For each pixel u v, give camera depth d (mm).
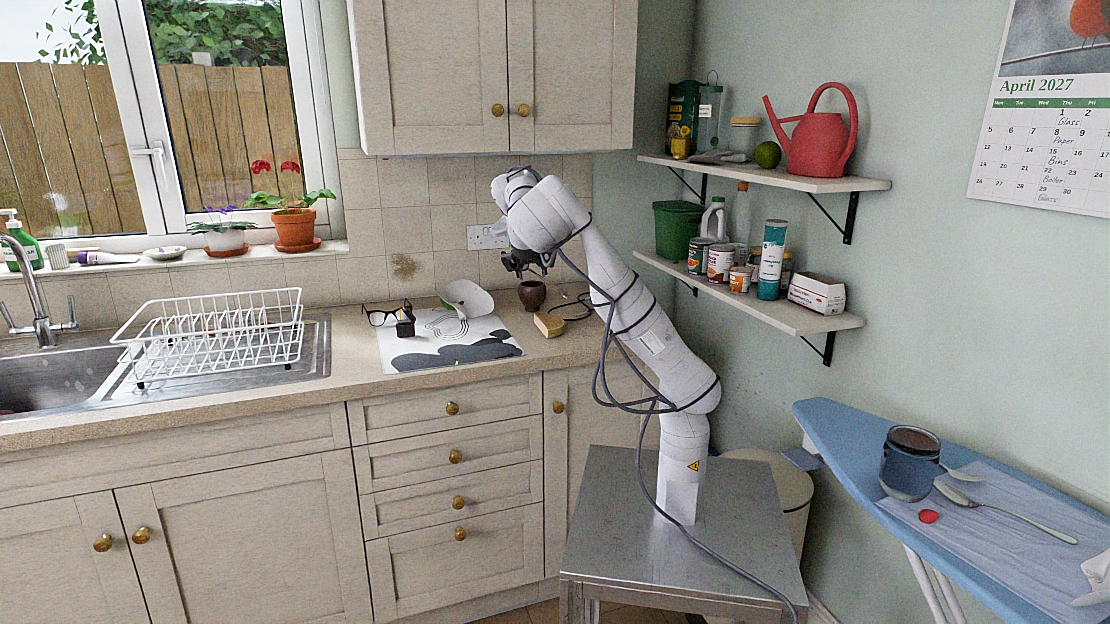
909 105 1304
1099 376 1024
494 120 1594
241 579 1478
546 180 912
